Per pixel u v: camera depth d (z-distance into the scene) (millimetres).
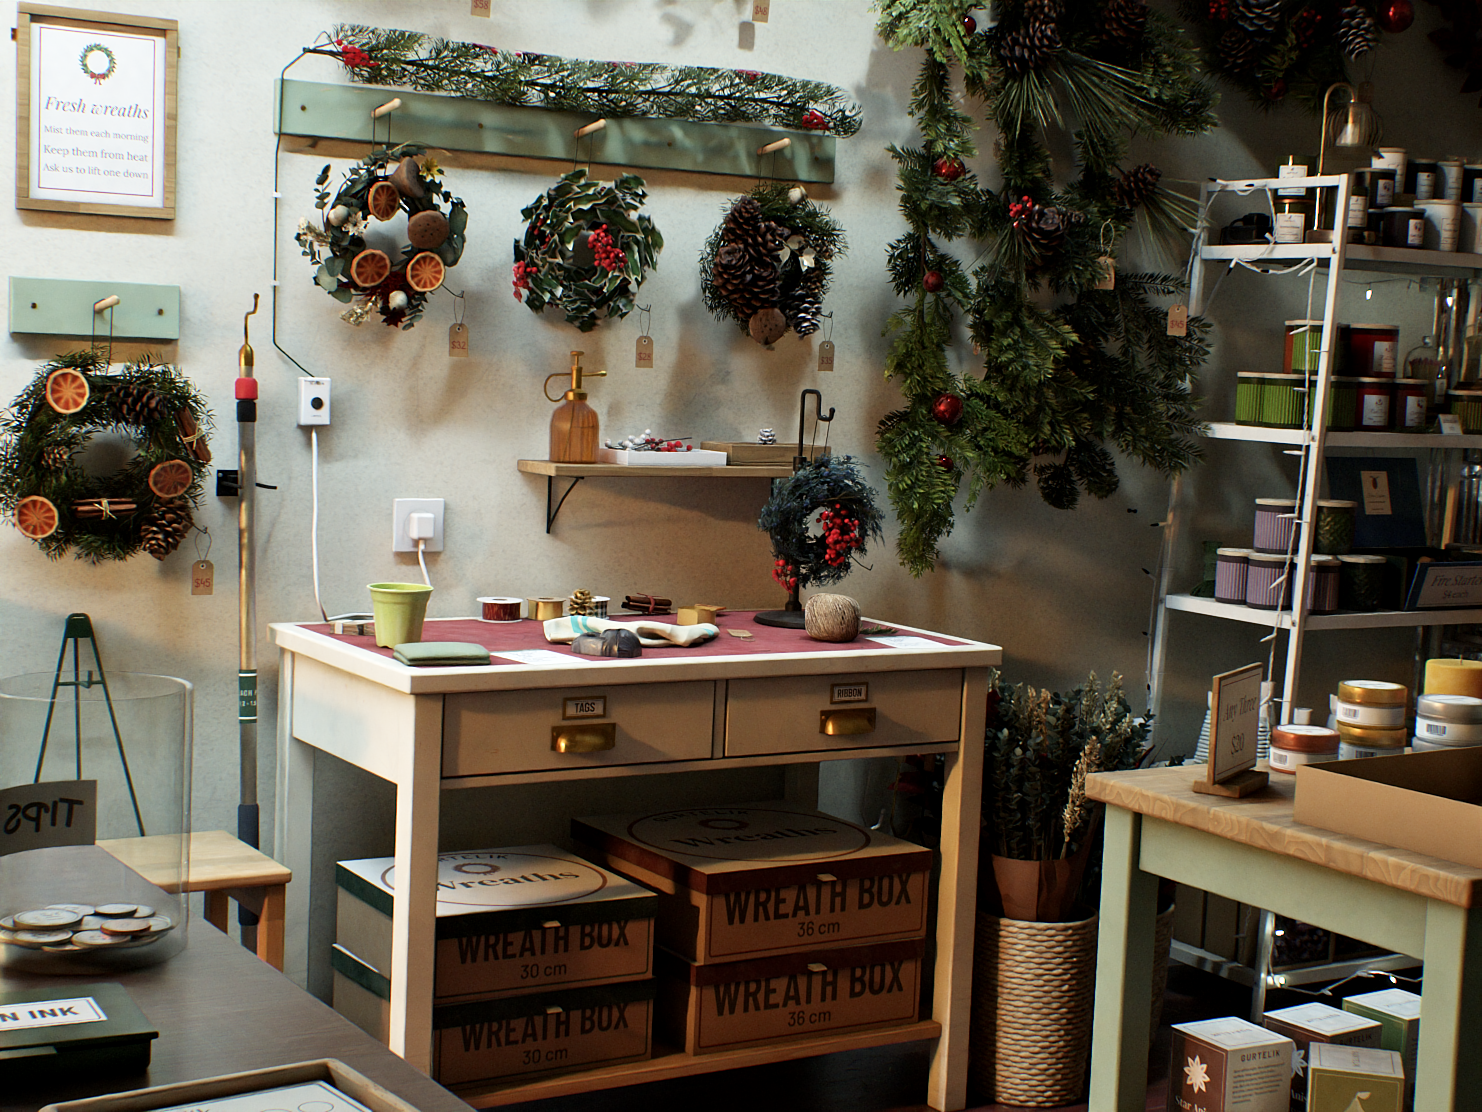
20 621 3289
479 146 3572
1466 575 4275
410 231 3441
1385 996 2354
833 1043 3499
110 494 3312
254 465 3393
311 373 3483
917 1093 3702
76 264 3279
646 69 3735
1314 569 4096
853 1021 3542
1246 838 2003
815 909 3479
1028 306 4047
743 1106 3602
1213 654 4546
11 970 962
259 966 982
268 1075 778
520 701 3139
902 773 4128
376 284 3435
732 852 3507
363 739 3210
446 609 3644
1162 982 3981
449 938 3162
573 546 3754
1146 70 4085
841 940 3512
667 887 3461
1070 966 3635
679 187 3790
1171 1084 2215
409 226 3437
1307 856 1943
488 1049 3216
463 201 3587
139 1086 824
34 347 3260
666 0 3742
